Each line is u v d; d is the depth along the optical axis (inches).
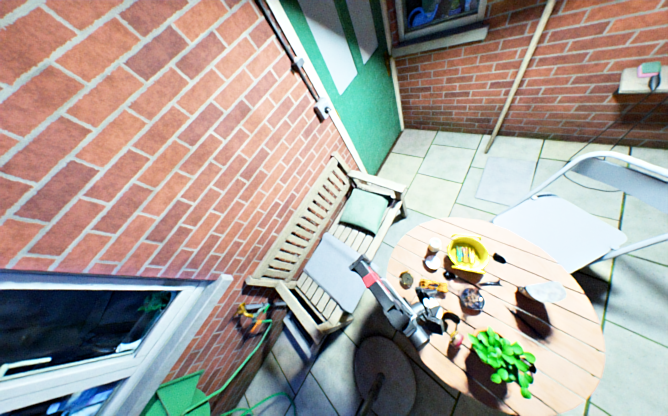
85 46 17.46
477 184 59.21
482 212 54.42
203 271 35.09
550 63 41.06
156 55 21.33
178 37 22.22
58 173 18.70
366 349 48.87
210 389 47.08
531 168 53.57
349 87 49.74
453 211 58.60
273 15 29.36
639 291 33.97
